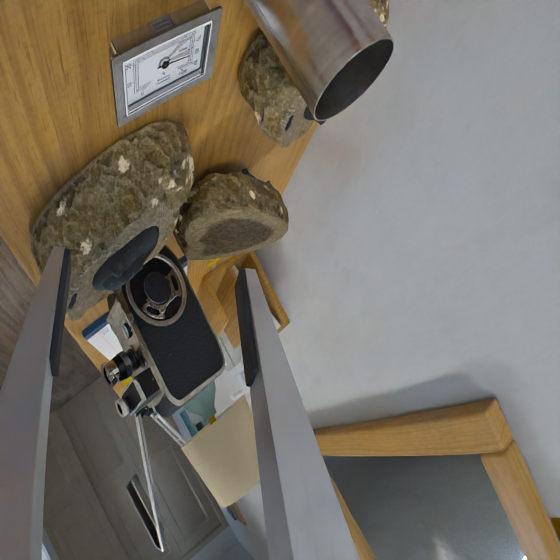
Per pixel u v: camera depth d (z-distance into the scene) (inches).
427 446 19.99
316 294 25.68
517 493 15.40
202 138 12.74
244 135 14.56
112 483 183.42
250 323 5.27
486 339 15.31
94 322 18.97
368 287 20.77
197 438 38.04
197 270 24.47
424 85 13.19
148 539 182.31
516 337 13.97
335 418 30.95
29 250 10.65
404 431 21.33
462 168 13.29
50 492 174.47
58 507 173.97
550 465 14.50
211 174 14.08
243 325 5.38
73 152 8.99
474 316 15.42
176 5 7.66
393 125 15.13
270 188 16.30
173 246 18.57
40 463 3.62
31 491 3.24
